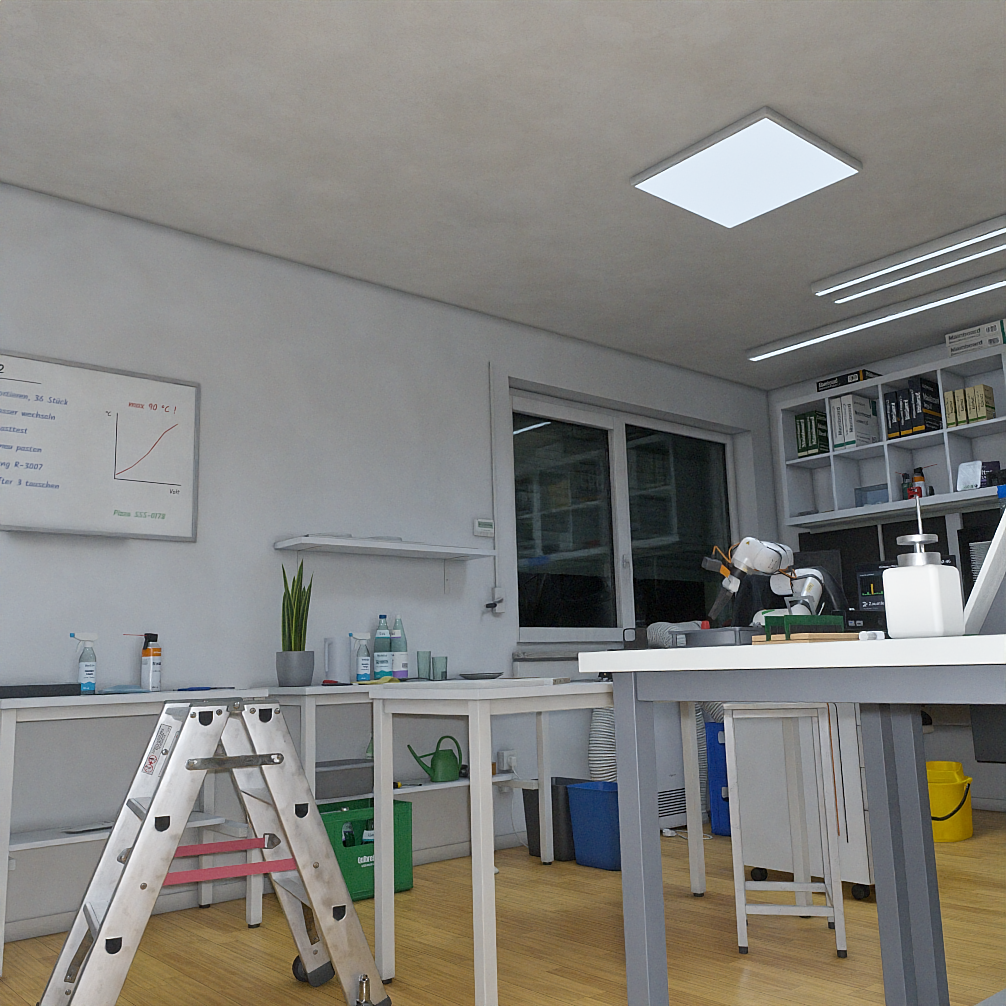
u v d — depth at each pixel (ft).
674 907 10.931
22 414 11.169
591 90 9.935
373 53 9.235
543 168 11.466
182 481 12.296
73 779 10.970
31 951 9.923
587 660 4.430
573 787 13.497
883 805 5.562
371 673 13.708
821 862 11.315
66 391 11.528
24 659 10.823
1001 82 10.007
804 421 19.469
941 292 15.610
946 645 3.189
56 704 9.565
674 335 17.473
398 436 14.621
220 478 12.659
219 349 12.920
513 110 10.251
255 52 9.169
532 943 9.680
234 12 8.606
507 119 10.416
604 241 13.497
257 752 7.399
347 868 11.631
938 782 14.800
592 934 9.938
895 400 18.027
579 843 13.398
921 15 8.920
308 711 11.410
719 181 11.666
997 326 16.700
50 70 9.348
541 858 13.516
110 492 11.690
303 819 7.474
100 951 6.700
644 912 4.158
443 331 15.503
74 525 11.363
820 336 17.250
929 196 12.453
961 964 8.632
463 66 9.476
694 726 11.744
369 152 10.998
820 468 20.118
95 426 11.689
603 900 11.352
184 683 11.954
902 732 5.884
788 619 3.916
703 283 15.105
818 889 9.964
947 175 11.920
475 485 15.464
